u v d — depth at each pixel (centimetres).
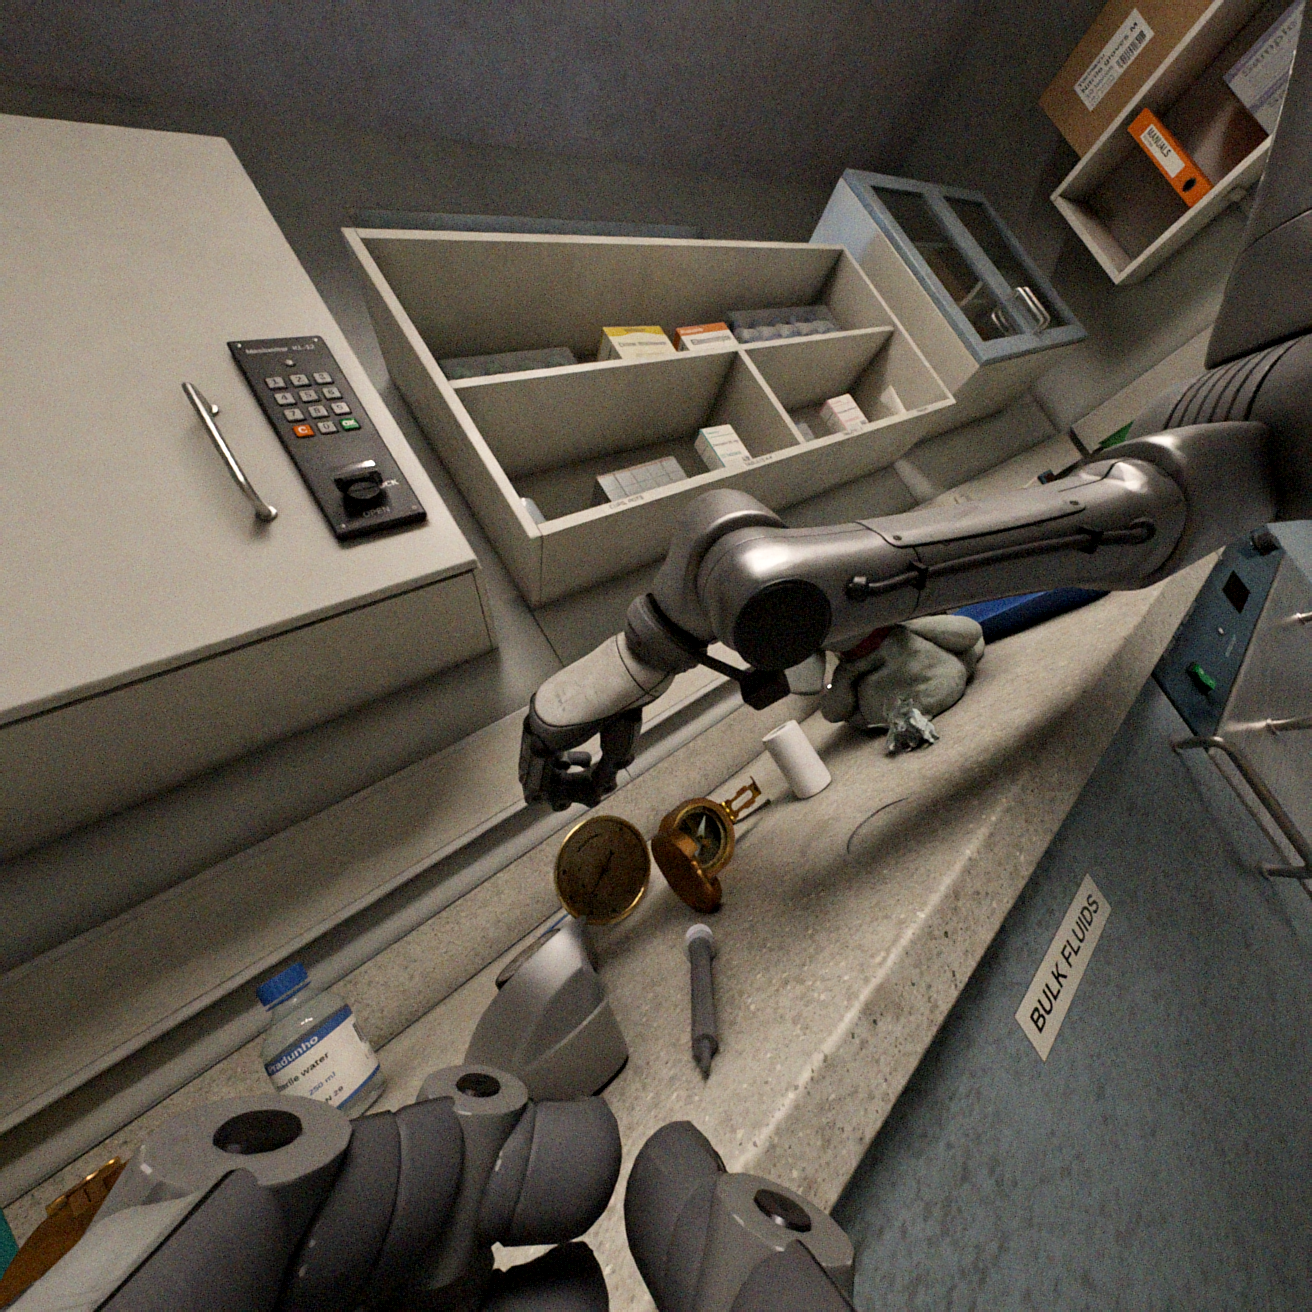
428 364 59.8
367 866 56.2
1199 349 148.8
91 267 42.8
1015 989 24.0
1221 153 132.0
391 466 46.6
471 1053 27.2
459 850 63.4
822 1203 15.6
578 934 39.7
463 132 107.9
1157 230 147.0
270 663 43.5
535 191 113.3
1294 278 23.1
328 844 55.5
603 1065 22.6
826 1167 16.0
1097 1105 23.6
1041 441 179.8
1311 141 22.8
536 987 36.1
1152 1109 24.9
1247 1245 24.5
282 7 81.0
